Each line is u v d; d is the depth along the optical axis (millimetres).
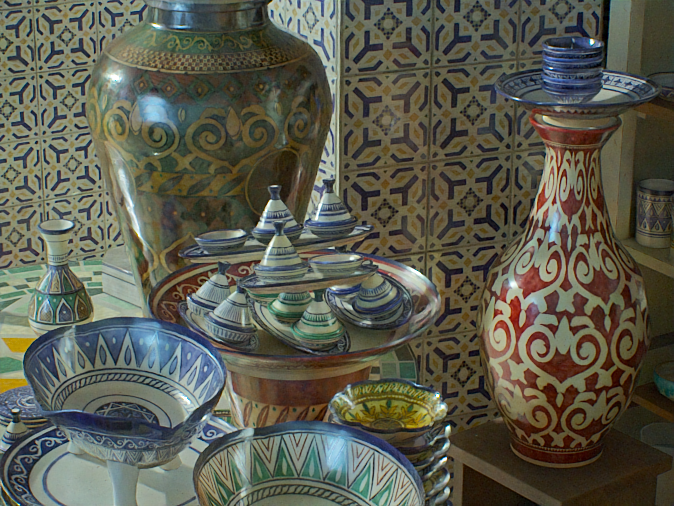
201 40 2097
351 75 2543
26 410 2078
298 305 1756
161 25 2124
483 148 2676
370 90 2561
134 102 2083
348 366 1680
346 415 1475
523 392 2431
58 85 3814
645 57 2730
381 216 2640
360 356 1650
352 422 1427
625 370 2420
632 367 2430
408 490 1298
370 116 2575
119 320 1575
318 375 1696
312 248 1782
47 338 1540
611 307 2380
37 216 3883
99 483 1499
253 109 2074
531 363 2398
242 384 1734
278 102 2091
